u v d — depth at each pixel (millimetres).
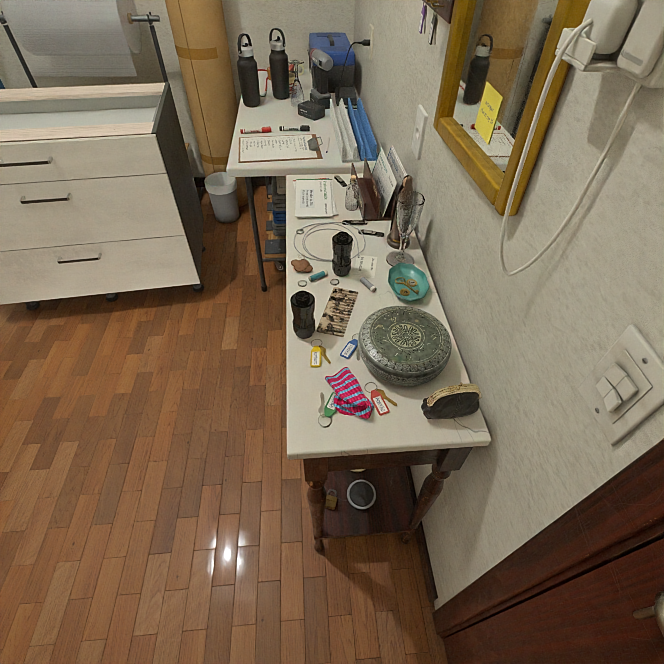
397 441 717
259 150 1607
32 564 1274
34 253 1687
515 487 693
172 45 2246
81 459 1506
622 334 433
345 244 938
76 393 1698
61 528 1345
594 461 495
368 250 1089
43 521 1359
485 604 812
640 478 411
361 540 1339
